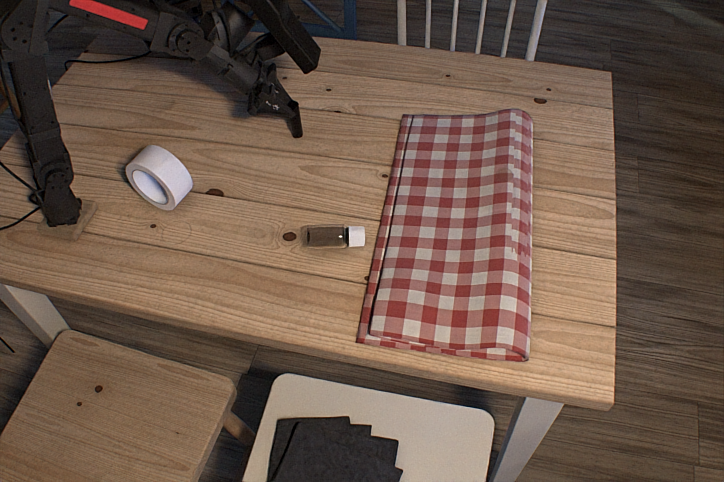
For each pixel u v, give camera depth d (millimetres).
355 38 1729
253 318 917
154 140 1177
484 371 843
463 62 1273
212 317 922
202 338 1763
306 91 1240
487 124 1112
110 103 1262
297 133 1144
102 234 1037
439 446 1076
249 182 1090
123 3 840
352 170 1094
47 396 1172
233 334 915
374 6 2798
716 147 2128
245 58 1022
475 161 1061
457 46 2567
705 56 2472
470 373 842
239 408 1624
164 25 897
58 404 1160
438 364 854
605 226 985
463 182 1037
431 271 928
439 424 1101
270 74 1076
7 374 1715
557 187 1043
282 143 1148
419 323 874
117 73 1329
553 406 944
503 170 1019
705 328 1681
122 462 1083
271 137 1160
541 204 1022
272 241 1005
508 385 829
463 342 853
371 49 1318
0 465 1083
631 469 1454
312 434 1062
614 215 999
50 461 1087
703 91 2327
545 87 1211
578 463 1476
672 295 1757
